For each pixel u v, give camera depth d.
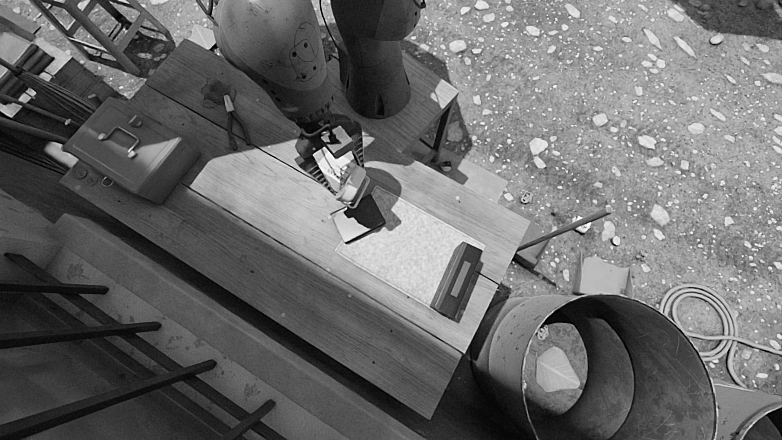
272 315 0.780
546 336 1.470
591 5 1.961
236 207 0.847
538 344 1.473
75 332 0.396
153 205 0.849
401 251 0.814
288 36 0.410
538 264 1.573
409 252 0.813
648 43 1.889
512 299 1.505
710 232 1.612
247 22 0.389
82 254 0.575
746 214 1.630
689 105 1.788
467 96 1.802
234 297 0.892
